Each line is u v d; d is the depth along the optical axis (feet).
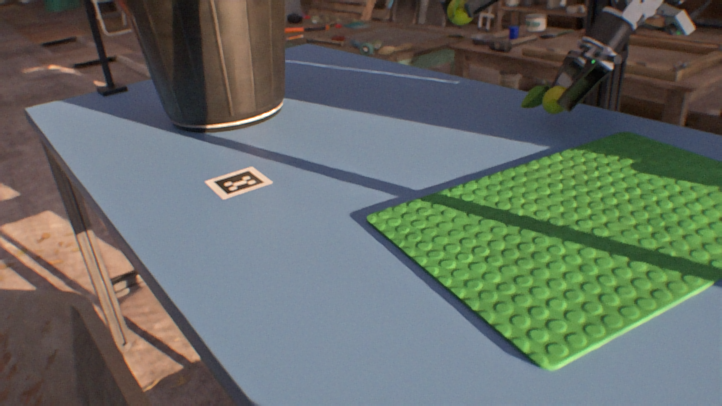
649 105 8.119
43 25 26.565
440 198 2.331
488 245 1.983
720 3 12.511
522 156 2.681
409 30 12.667
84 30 24.089
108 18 27.004
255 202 2.464
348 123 3.300
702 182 2.276
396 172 2.629
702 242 1.892
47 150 4.250
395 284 1.842
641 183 2.310
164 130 3.456
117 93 4.370
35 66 17.862
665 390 1.360
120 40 20.940
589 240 1.960
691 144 2.655
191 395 4.665
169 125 3.537
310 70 4.524
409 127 3.158
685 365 1.426
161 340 5.326
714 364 1.420
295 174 2.700
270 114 3.461
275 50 3.300
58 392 2.354
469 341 1.574
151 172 2.867
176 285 1.935
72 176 3.013
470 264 1.887
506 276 1.810
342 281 1.881
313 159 2.850
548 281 1.769
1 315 2.458
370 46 10.630
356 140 3.042
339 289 1.842
